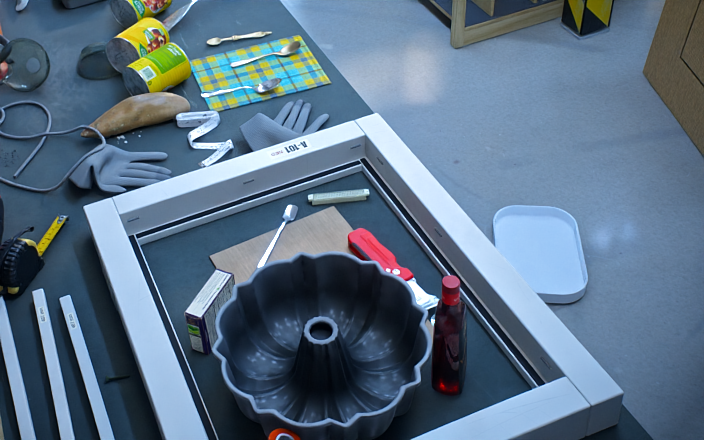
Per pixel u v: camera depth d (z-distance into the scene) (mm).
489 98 3044
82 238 1426
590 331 2285
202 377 1206
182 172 1531
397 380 1168
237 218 1434
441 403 1151
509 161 2792
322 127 1598
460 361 1115
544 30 3334
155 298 1297
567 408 1068
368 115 1616
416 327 1159
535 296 1195
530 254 2478
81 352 1229
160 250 1392
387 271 1287
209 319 1209
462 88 3098
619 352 2234
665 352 2228
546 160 2784
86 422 1169
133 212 1382
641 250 2480
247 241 1387
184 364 1204
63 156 1588
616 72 3104
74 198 1500
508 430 1050
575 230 2505
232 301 1170
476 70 3174
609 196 2646
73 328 1261
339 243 1370
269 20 1891
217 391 1188
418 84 3135
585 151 2804
